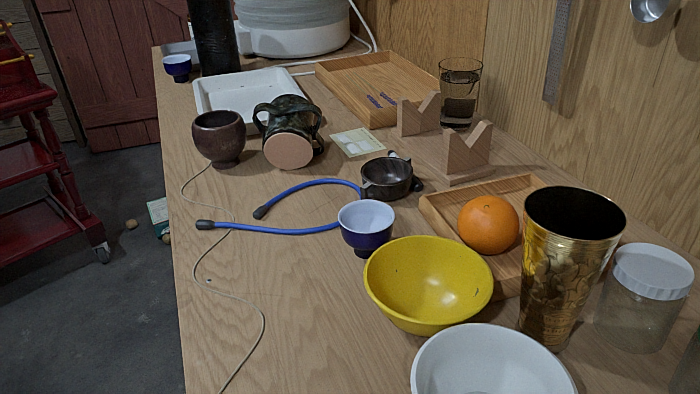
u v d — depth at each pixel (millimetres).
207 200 762
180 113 1055
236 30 1328
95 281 1915
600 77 688
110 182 2554
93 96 2658
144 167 2675
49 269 1987
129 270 1962
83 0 2415
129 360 1590
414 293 567
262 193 773
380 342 517
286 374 488
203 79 1134
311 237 673
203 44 1149
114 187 2509
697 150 578
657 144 626
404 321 475
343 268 617
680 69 575
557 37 701
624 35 636
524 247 453
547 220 483
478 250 598
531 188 738
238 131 802
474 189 717
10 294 1872
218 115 851
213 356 511
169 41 2636
